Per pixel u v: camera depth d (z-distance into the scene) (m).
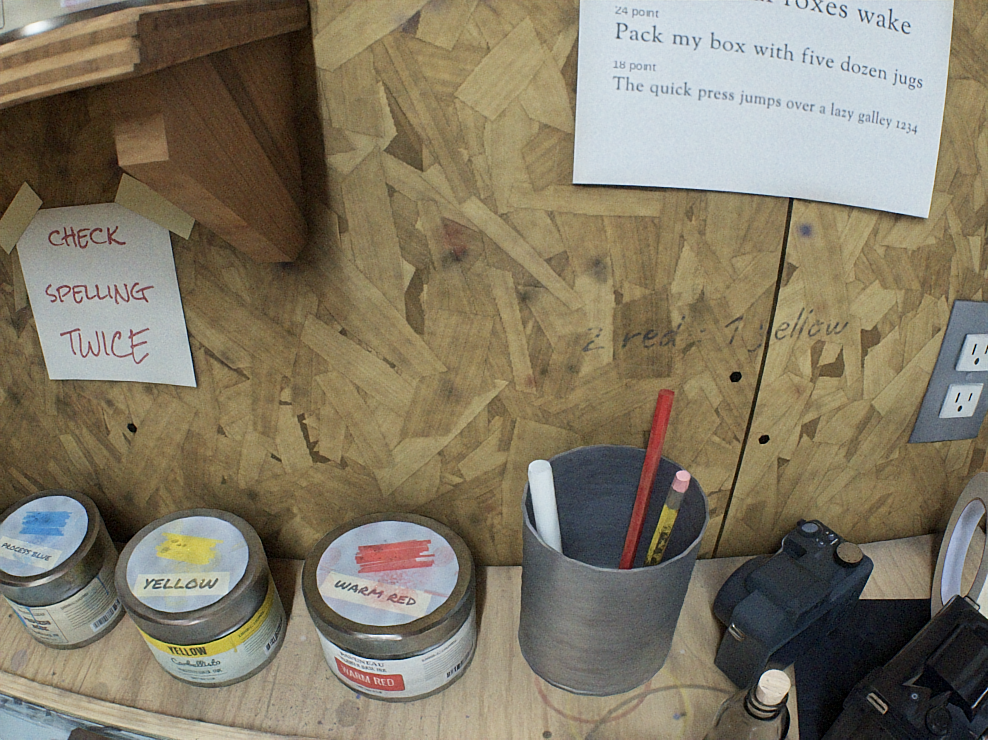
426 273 0.361
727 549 0.466
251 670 0.375
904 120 0.299
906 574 0.421
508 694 0.371
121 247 0.353
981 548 0.429
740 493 0.438
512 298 0.368
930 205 0.326
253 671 0.377
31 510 0.401
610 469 0.398
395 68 0.305
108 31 0.140
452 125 0.320
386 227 0.348
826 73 0.293
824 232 0.340
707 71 0.297
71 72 0.145
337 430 0.416
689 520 0.370
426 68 0.305
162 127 0.182
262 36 0.234
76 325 0.379
